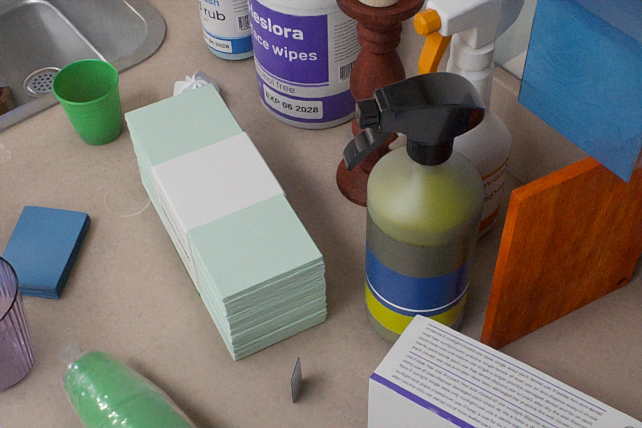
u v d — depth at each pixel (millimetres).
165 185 757
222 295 685
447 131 591
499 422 582
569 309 773
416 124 583
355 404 730
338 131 926
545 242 659
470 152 731
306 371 750
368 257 704
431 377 604
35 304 799
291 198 870
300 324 764
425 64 659
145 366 757
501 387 598
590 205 652
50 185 889
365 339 768
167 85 977
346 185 866
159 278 814
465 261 679
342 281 807
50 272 798
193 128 799
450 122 585
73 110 874
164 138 792
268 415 725
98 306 796
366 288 744
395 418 626
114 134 919
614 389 733
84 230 843
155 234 846
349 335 771
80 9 1212
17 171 902
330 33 829
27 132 936
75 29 1261
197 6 1063
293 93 890
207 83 927
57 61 1221
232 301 690
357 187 861
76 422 725
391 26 717
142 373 752
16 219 862
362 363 753
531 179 857
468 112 582
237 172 764
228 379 747
